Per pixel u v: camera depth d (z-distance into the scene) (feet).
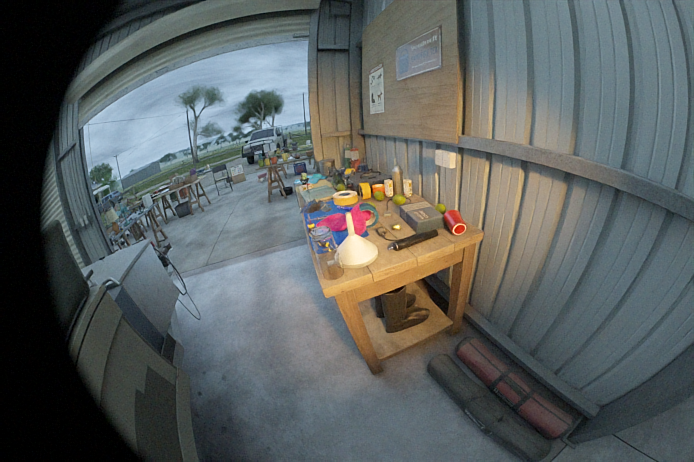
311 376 3.150
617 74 1.184
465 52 2.718
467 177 3.551
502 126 2.653
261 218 9.740
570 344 2.416
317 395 2.786
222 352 3.012
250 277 5.641
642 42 0.763
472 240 2.964
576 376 2.290
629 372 1.493
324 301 5.130
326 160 5.938
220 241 7.487
